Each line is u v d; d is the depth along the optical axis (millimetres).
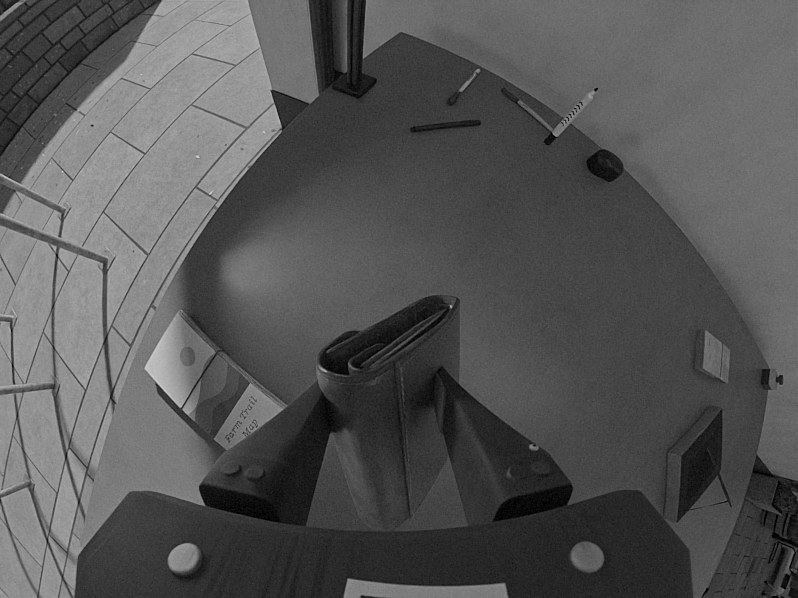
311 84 903
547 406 361
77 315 951
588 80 434
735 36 157
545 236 406
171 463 274
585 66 409
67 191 1027
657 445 381
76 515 723
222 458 51
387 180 383
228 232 340
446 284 369
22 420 742
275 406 296
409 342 110
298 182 365
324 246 355
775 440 851
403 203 380
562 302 391
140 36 1300
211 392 287
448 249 378
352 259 357
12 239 888
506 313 375
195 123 1229
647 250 448
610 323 401
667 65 287
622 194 462
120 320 1004
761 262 409
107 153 1113
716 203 426
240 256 337
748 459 437
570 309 392
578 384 374
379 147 392
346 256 357
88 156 1085
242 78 1321
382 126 400
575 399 369
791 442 723
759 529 1410
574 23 337
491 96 450
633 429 377
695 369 428
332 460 312
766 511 1394
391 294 357
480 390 352
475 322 366
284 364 324
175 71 1275
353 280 353
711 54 209
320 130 384
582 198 436
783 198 266
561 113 559
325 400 96
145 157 1152
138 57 1259
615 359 392
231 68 1330
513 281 384
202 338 297
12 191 920
